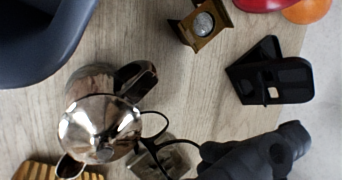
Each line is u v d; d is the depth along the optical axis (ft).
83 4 0.218
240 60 0.915
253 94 1.050
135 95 0.463
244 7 0.782
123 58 0.710
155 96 0.829
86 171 0.790
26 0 0.502
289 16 0.826
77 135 0.395
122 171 0.914
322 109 1.027
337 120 0.946
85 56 0.652
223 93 0.989
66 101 0.487
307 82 0.755
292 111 1.215
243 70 0.858
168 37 0.751
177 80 0.844
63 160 0.429
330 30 0.959
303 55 1.128
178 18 0.738
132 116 0.450
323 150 1.017
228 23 0.637
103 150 0.363
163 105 0.865
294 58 0.721
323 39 1.003
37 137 0.683
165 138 0.897
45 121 0.675
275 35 0.988
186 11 0.740
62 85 0.656
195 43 0.647
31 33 0.311
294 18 0.813
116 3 0.628
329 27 0.963
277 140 0.212
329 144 0.985
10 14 0.335
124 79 0.610
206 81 0.913
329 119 0.989
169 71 0.811
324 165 1.005
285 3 0.752
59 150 0.740
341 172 0.906
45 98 0.646
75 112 0.390
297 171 1.172
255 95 0.949
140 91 0.465
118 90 0.502
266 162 0.192
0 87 0.206
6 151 0.647
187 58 0.822
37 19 0.423
